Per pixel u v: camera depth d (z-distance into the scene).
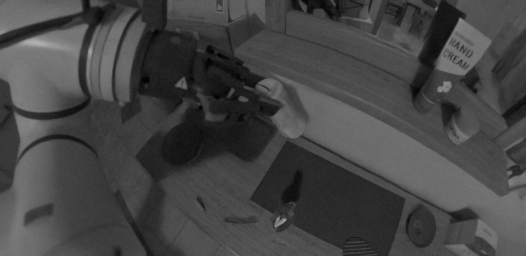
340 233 0.366
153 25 0.118
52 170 0.062
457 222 0.317
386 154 0.381
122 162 1.448
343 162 0.469
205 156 0.498
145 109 1.813
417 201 0.383
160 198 1.268
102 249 0.056
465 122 0.128
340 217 0.388
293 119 0.280
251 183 0.452
